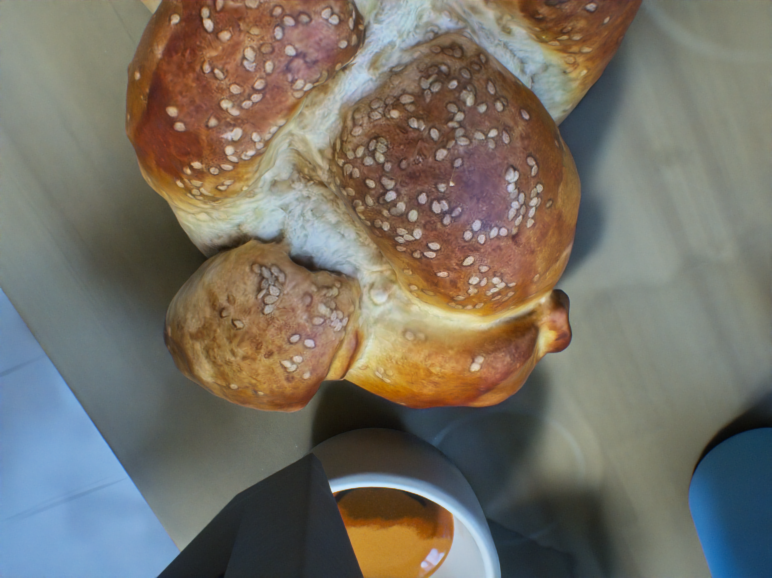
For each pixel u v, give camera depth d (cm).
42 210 29.4
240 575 7.0
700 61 27.7
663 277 30.3
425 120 21.2
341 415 32.2
